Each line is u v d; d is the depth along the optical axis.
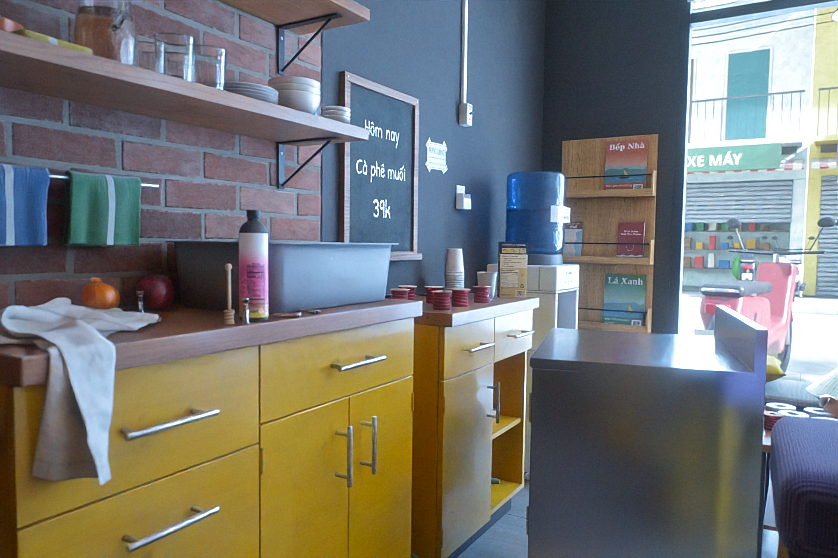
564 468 1.600
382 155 2.195
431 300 2.090
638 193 3.199
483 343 2.018
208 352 1.062
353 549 1.483
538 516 1.627
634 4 3.245
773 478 1.030
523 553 2.144
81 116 1.296
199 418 1.029
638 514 1.552
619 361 1.577
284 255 1.289
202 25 1.545
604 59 3.337
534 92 3.406
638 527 1.554
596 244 3.392
